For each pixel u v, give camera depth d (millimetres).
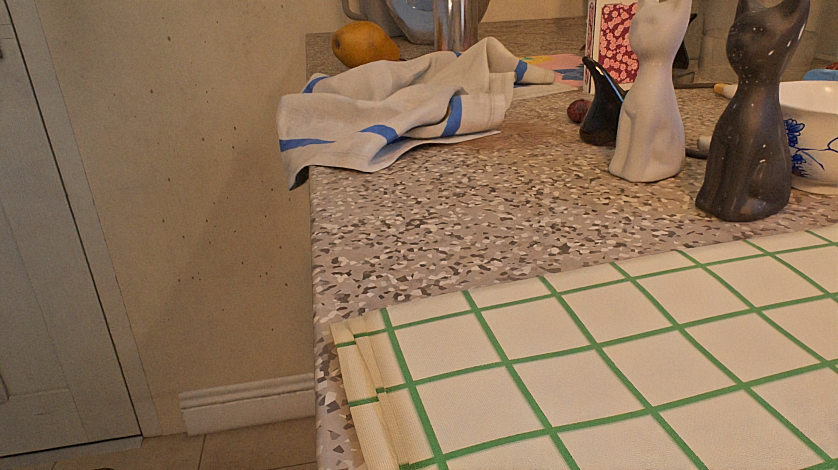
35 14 1065
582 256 299
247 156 1237
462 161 438
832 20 714
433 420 189
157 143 1193
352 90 590
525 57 819
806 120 331
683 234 317
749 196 325
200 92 1169
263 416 1483
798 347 218
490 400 196
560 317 238
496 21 1222
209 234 1288
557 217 343
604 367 212
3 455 1410
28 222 1207
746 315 237
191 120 1187
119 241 1257
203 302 1349
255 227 1301
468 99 485
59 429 1410
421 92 512
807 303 243
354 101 511
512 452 176
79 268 1264
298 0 1137
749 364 210
